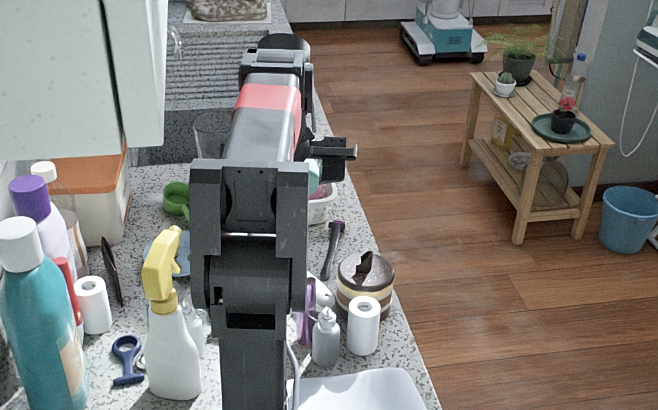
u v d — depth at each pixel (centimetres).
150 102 32.5
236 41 203.4
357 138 340.9
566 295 247.0
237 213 51.2
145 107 32.6
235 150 51.8
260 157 51.0
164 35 43.4
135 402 89.4
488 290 247.9
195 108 179.2
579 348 225.1
